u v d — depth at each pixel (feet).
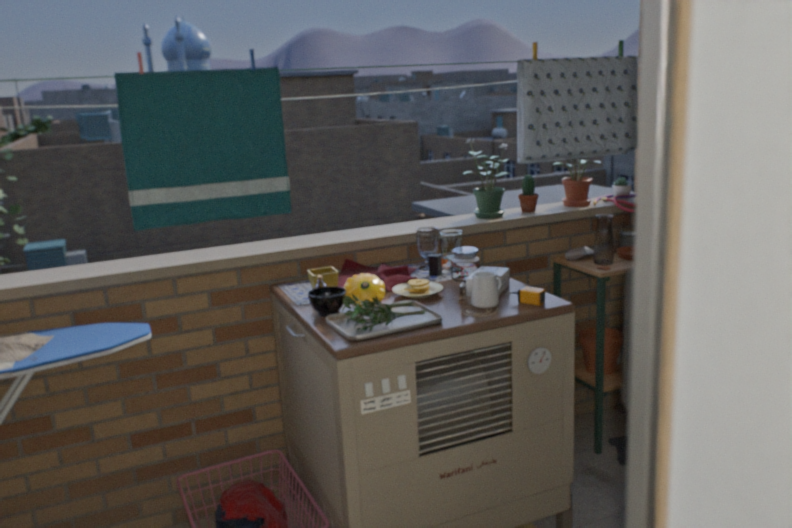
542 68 7.609
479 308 7.024
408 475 6.646
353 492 6.432
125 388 7.984
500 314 6.806
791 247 2.067
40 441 7.733
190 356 8.214
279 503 8.128
